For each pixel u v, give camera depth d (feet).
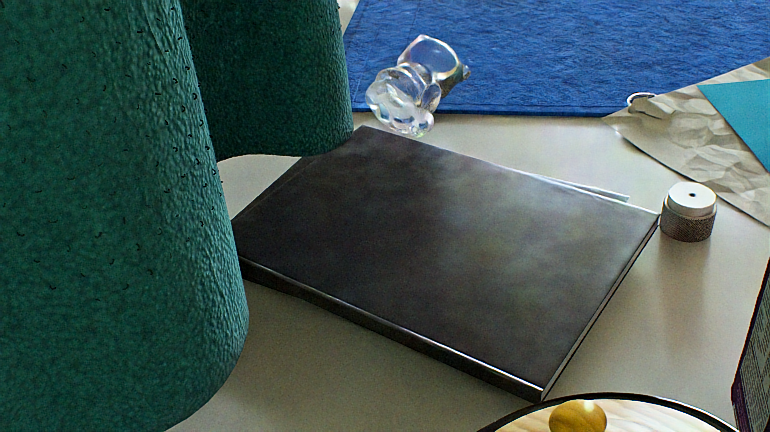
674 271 1.556
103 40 0.797
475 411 1.305
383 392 1.348
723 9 2.531
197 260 0.980
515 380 1.275
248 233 1.630
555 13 2.578
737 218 1.681
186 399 1.003
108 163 0.835
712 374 1.341
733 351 1.380
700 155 1.880
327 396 1.348
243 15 1.441
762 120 1.966
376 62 2.358
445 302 1.431
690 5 2.571
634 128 1.972
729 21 2.454
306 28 1.448
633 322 1.450
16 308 0.854
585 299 1.417
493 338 1.352
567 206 1.646
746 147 1.890
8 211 0.797
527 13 2.590
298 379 1.382
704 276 1.540
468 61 2.328
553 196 1.677
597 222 1.596
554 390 1.331
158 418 0.991
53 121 0.778
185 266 0.959
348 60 2.380
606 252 1.519
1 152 0.765
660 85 2.147
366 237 1.598
